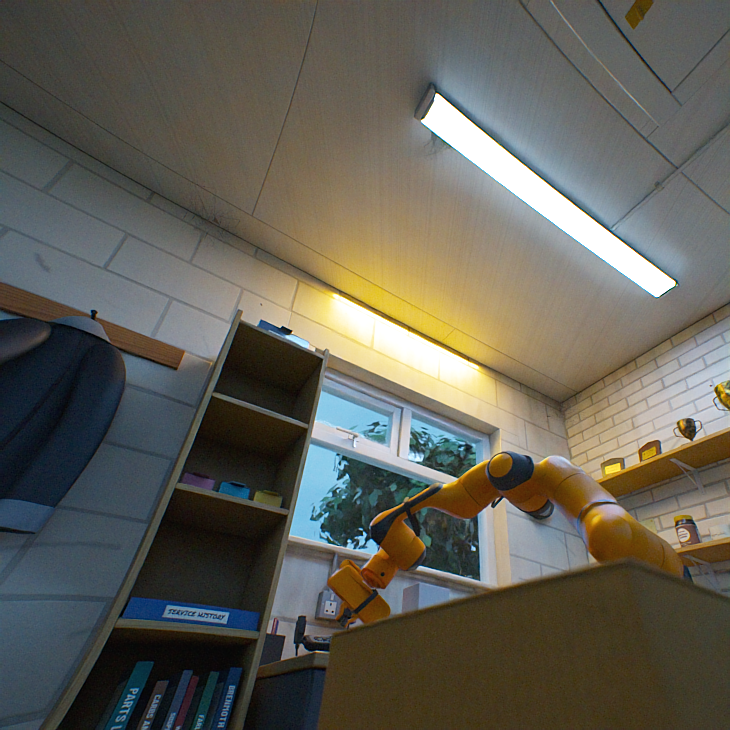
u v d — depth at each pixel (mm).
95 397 1426
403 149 1894
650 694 166
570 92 1722
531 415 2974
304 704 976
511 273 2356
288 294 2279
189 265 2038
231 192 2089
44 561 1345
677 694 166
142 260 1925
